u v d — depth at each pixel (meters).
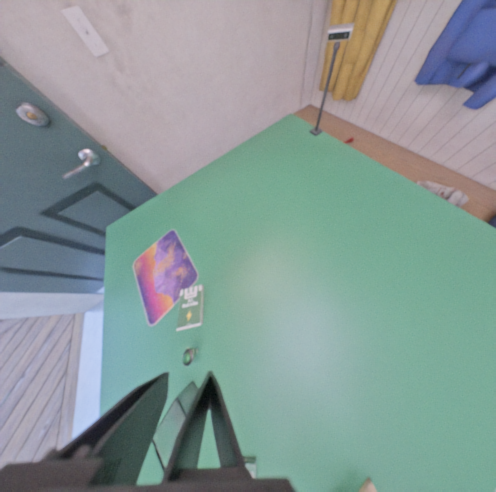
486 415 0.290
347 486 0.278
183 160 1.104
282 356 0.384
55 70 0.571
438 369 0.329
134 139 0.851
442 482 0.264
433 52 0.647
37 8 0.482
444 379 0.321
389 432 0.299
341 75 1.015
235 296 0.474
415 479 0.270
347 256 0.477
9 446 0.913
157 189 1.131
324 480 0.285
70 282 0.933
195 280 0.520
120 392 0.403
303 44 1.072
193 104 0.911
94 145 0.613
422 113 0.834
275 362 0.380
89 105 0.675
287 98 1.296
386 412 0.312
